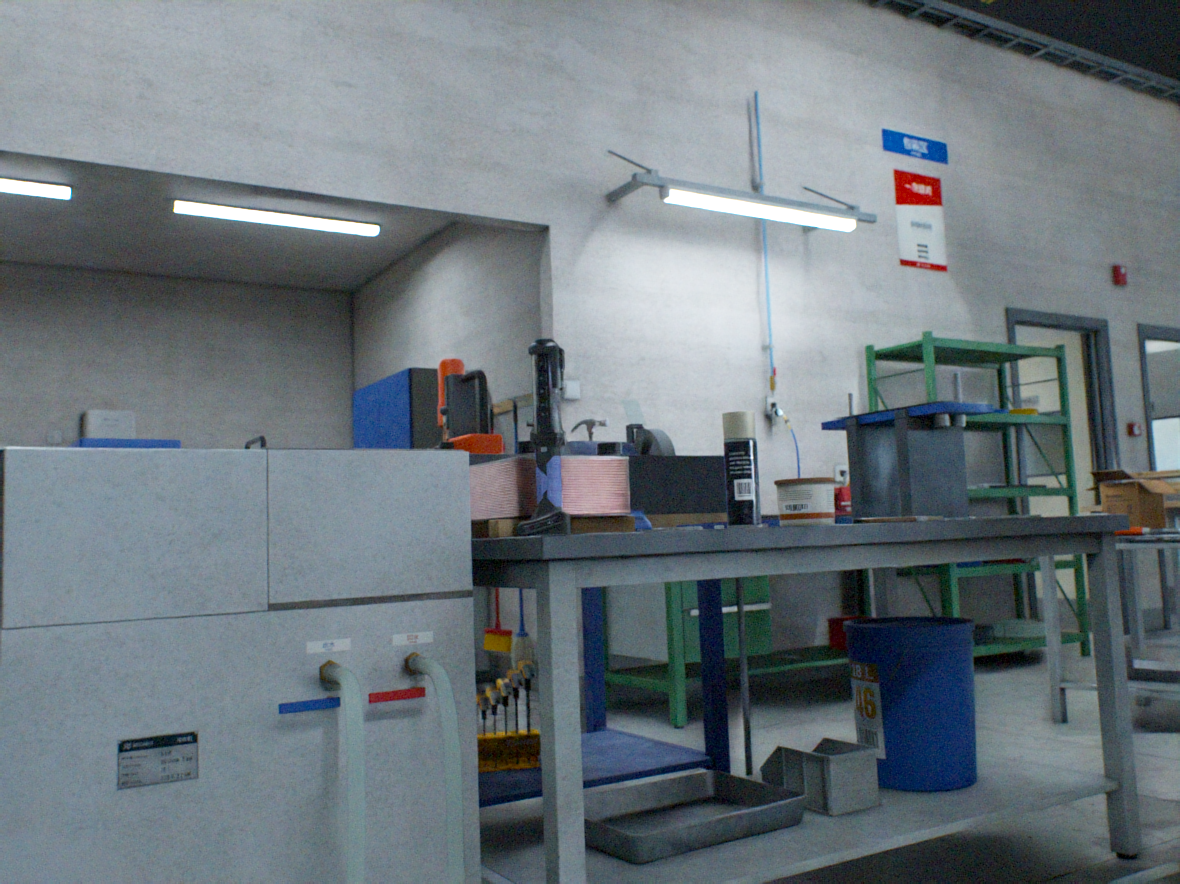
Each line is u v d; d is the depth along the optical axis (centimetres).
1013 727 405.6
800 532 197.3
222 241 678.1
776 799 227.1
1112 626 247.8
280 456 164.3
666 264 538.1
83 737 146.2
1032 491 593.3
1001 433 661.2
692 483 288.8
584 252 512.9
